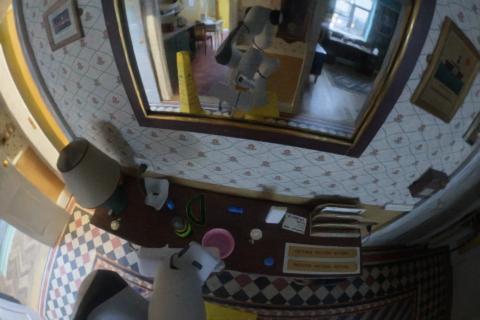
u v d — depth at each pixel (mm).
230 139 534
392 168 500
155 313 157
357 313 978
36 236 886
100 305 139
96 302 137
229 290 1180
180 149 611
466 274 621
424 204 621
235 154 586
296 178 637
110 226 661
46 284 809
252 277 1253
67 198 1468
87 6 211
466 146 307
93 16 239
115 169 590
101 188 513
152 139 591
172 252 372
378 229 939
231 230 705
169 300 180
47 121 1220
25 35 184
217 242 664
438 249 1195
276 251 656
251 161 601
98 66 363
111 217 688
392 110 342
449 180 441
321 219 705
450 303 622
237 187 754
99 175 502
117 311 152
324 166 559
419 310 792
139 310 179
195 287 242
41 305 605
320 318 1003
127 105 476
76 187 443
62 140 1498
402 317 817
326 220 710
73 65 351
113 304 155
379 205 714
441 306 676
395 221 793
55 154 1217
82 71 373
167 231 683
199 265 289
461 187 470
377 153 465
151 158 690
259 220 737
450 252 1084
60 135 1453
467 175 405
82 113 526
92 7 218
